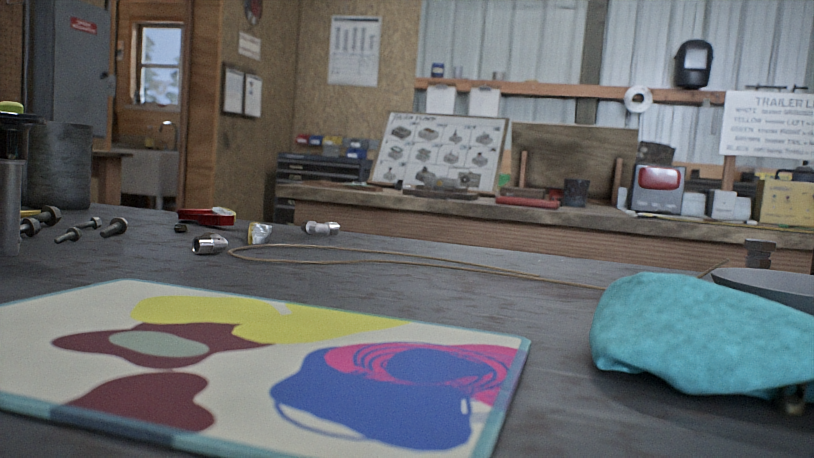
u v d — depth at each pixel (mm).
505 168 4957
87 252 543
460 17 5103
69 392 233
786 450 245
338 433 217
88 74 3090
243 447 201
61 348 281
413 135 2337
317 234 793
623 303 345
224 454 201
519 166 2518
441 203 1785
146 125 5572
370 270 567
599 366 321
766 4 4515
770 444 250
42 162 821
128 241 620
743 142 2058
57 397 228
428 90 5068
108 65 3219
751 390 298
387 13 5121
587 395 289
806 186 1892
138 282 423
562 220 1699
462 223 1844
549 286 560
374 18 5148
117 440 210
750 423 271
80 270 469
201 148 4363
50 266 474
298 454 200
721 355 285
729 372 281
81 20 3014
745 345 287
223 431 212
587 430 249
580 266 699
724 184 2094
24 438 206
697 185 2470
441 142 2299
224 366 274
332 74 5280
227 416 224
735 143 2065
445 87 5021
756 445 248
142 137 5571
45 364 260
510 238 1810
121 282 419
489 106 4948
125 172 4944
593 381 309
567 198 2015
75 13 2977
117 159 2671
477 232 1834
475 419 239
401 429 225
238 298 401
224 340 311
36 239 588
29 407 221
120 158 2687
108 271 473
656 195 2006
